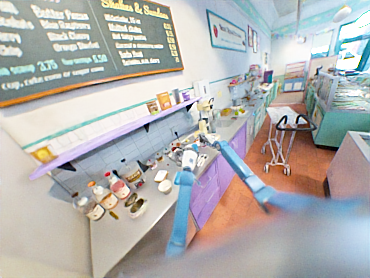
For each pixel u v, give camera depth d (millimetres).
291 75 5274
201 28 1399
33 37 449
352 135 761
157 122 1175
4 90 419
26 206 368
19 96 459
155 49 969
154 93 1094
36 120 546
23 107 496
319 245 51
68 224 521
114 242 542
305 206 234
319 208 181
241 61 2601
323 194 1122
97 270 435
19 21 409
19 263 245
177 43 1129
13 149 453
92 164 802
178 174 837
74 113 679
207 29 1491
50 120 594
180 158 961
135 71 885
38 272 265
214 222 1237
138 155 1079
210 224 1229
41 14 448
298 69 5034
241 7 2181
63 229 470
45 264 293
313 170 1425
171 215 731
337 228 56
